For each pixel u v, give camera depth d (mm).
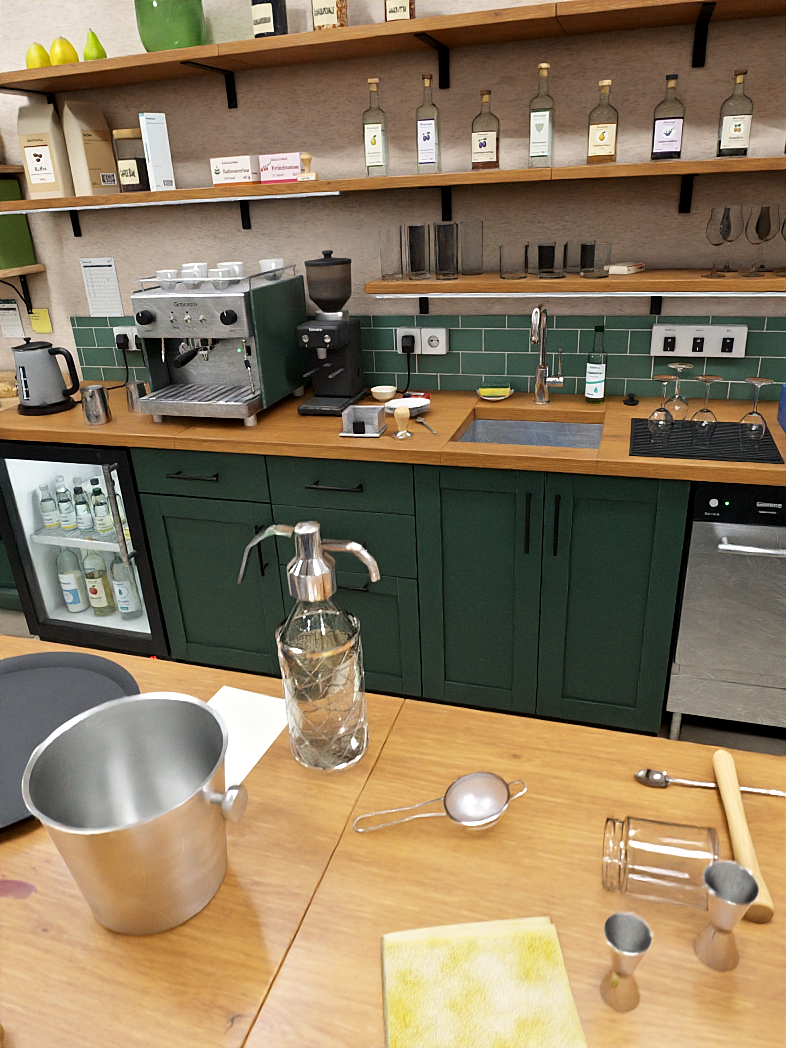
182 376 2382
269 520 2202
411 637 2219
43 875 756
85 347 2851
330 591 799
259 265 2324
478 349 2399
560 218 2177
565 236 2192
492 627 2129
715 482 1780
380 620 2238
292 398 2488
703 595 1906
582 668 2095
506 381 2414
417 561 2119
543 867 737
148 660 1106
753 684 2008
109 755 763
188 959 664
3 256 2612
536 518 1943
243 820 812
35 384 2422
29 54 2274
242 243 2501
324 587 791
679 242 2108
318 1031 601
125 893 651
